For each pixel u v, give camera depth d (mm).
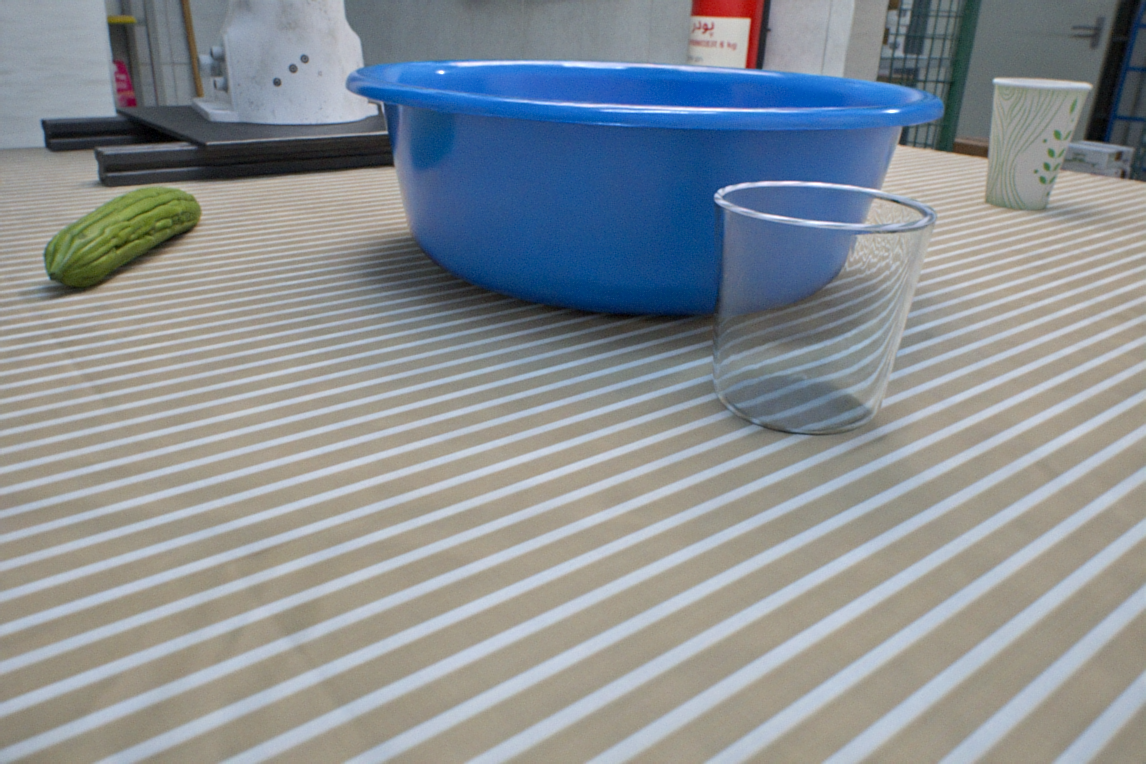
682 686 229
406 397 390
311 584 264
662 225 448
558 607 258
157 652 234
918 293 566
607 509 309
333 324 473
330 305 502
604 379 417
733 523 303
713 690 229
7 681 222
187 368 411
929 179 969
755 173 441
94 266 506
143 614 248
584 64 717
